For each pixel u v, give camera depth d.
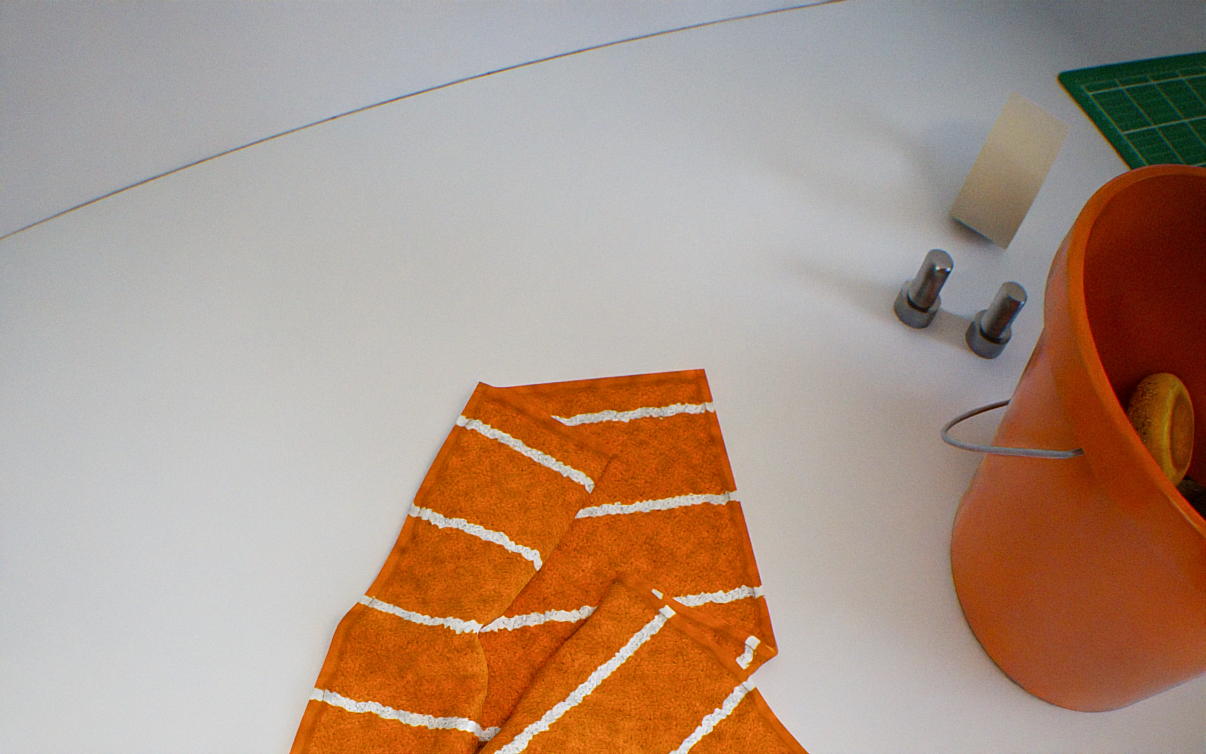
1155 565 0.517
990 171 0.770
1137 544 0.518
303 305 0.816
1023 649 0.684
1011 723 0.720
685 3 0.897
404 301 0.818
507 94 0.890
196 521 0.759
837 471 0.779
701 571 0.748
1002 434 0.646
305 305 0.816
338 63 0.827
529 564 0.728
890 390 0.802
